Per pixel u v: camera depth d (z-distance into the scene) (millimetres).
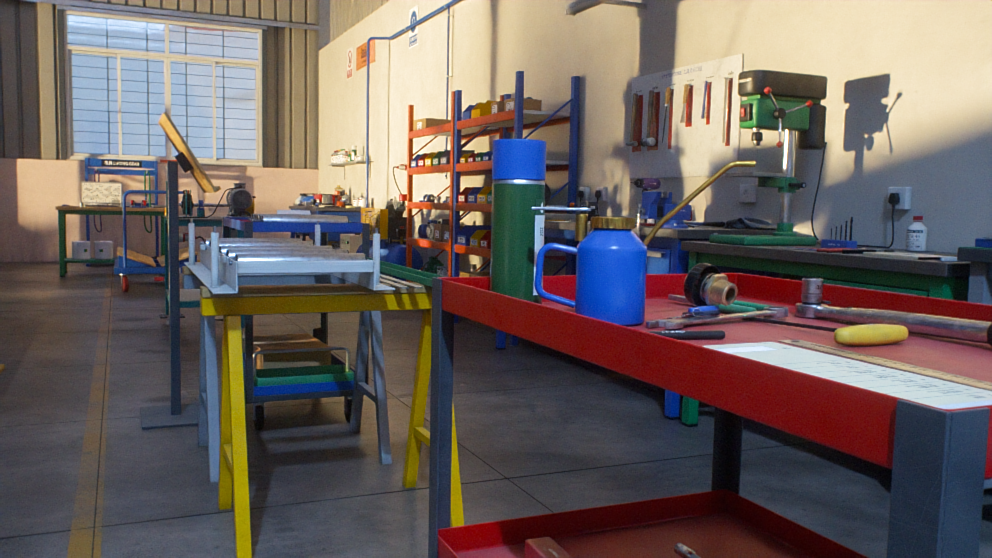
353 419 3476
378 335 3183
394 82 9601
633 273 922
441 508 1117
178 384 3673
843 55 3672
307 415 3765
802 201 3908
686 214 3917
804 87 3468
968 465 419
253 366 3551
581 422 3750
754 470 3117
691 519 1268
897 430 437
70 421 3578
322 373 3776
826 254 2932
